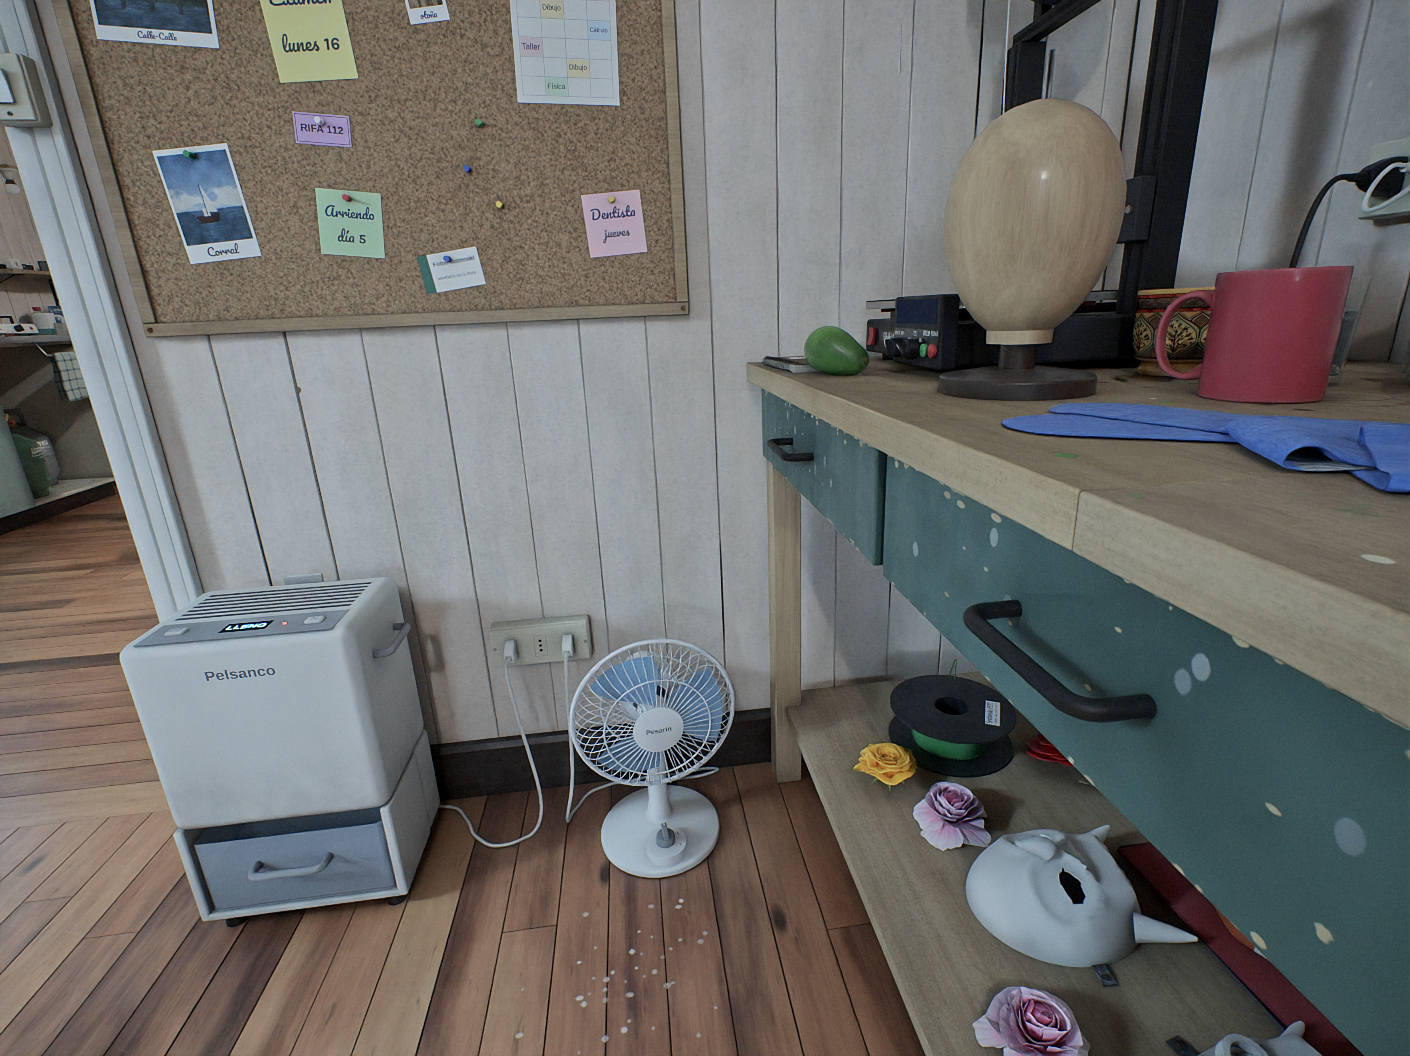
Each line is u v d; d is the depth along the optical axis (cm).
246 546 112.1
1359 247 76.9
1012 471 35.5
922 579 50.8
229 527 110.9
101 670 184.6
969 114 107.2
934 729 106.0
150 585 110.8
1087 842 82.7
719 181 105.4
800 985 91.0
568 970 94.4
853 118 105.2
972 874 83.9
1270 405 50.0
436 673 123.1
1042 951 75.0
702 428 116.4
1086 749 33.0
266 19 91.0
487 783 129.0
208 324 100.3
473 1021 88.1
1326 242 80.4
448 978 94.0
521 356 109.0
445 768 126.9
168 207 95.8
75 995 93.8
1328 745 21.2
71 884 112.8
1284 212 85.3
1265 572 21.5
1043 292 55.7
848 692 128.7
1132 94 108.4
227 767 94.2
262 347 103.8
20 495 320.9
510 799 128.5
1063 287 55.4
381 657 101.0
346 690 93.2
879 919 81.0
